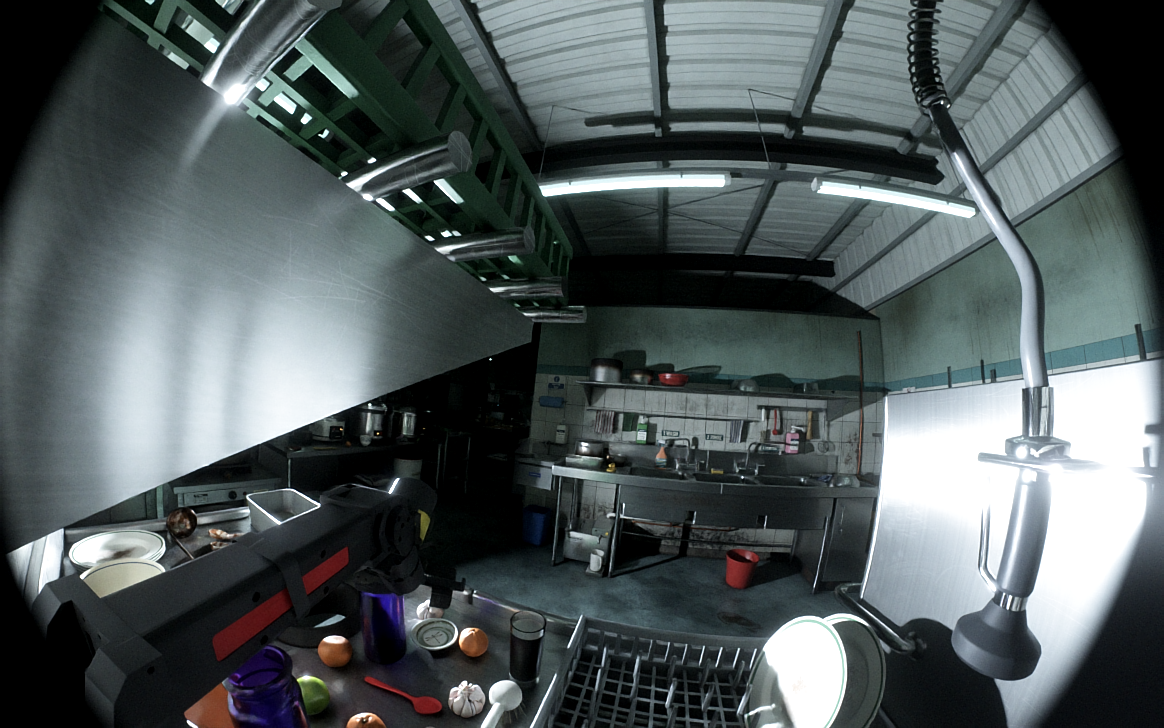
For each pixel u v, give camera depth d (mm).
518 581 1988
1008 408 191
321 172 116
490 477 4980
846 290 2956
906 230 1809
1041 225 630
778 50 1139
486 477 4944
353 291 149
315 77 1385
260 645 90
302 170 106
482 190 201
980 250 1091
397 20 99
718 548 2471
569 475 2296
